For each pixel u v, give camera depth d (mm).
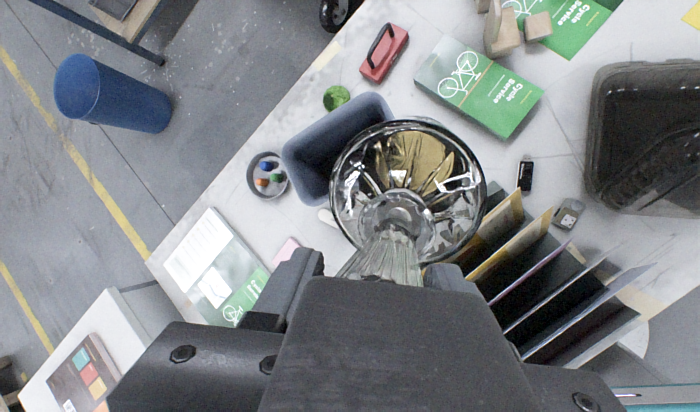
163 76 1838
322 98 695
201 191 1771
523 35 579
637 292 535
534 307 470
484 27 598
